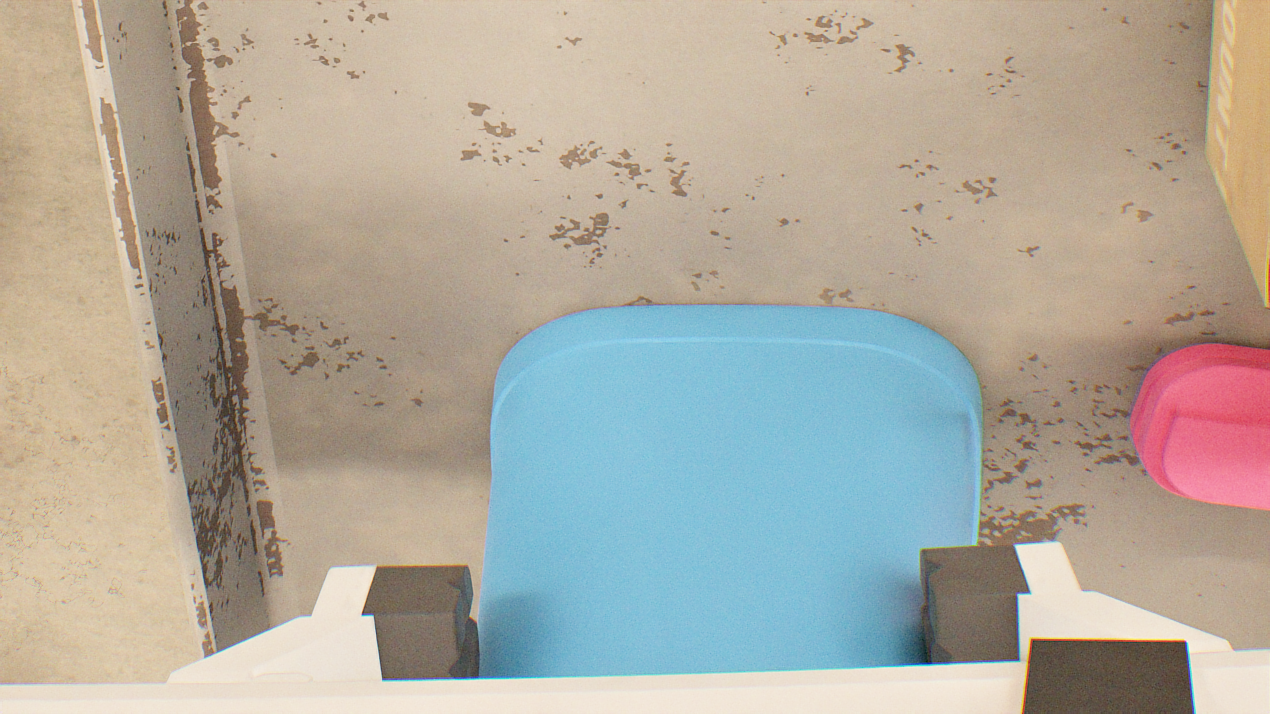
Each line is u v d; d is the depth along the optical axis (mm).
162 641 1419
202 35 314
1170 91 298
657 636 252
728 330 314
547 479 290
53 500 1380
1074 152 304
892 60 302
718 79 307
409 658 249
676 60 306
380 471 343
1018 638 242
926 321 318
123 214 294
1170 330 314
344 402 338
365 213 323
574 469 289
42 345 1330
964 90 302
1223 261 308
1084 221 308
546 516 282
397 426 338
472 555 347
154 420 308
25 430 1359
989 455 327
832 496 277
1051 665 204
